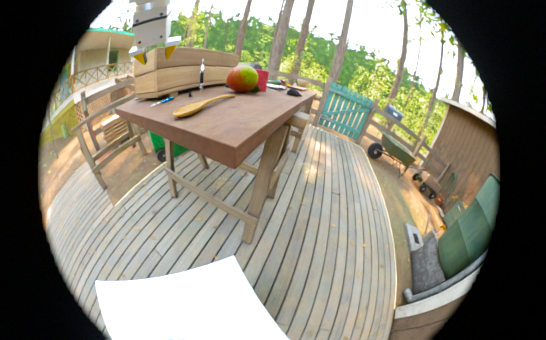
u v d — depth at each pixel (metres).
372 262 0.703
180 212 0.810
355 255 0.769
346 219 1.021
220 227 0.810
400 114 1.907
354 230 0.938
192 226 0.761
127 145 0.887
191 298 0.132
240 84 0.361
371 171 1.787
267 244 0.784
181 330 0.075
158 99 0.309
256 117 0.228
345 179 1.470
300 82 1.429
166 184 0.953
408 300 0.282
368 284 0.564
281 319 0.423
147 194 0.818
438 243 0.382
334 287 0.581
